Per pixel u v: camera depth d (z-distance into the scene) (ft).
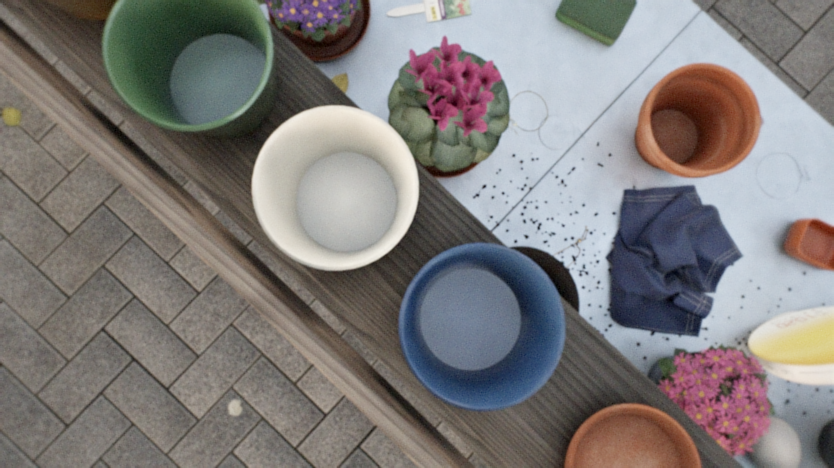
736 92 3.273
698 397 2.944
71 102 1.989
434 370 2.206
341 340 2.209
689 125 3.592
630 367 2.427
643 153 3.487
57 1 2.213
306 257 2.063
